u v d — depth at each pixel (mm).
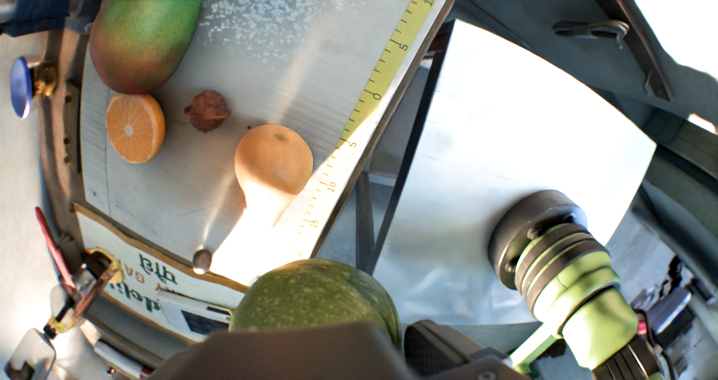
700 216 563
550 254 275
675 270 1925
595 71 582
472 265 407
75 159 245
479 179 331
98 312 424
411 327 102
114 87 139
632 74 418
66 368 324
